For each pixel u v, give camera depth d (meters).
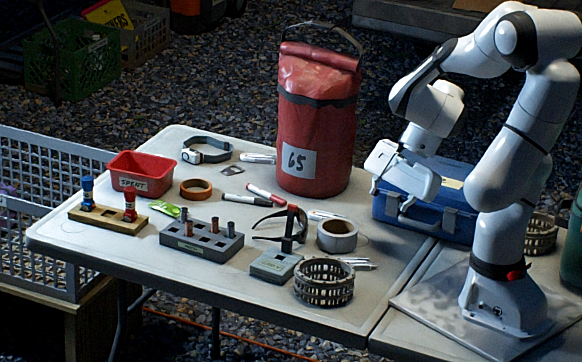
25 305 4.076
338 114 3.173
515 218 2.708
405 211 3.123
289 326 2.804
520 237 2.711
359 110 5.600
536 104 2.517
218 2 6.299
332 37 6.412
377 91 5.816
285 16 6.646
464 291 2.812
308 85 3.157
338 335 2.756
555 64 2.501
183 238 2.993
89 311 3.659
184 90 5.703
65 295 3.563
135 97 5.624
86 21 5.768
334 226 3.098
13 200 3.493
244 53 6.149
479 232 2.728
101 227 3.089
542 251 3.073
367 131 5.419
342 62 3.145
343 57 3.148
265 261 2.927
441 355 2.673
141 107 5.531
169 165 3.294
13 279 3.622
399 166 2.962
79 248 2.997
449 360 2.661
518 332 2.729
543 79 2.497
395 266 2.993
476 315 2.779
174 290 2.906
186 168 3.400
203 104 5.590
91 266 2.987
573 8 4.493
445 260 3.029
